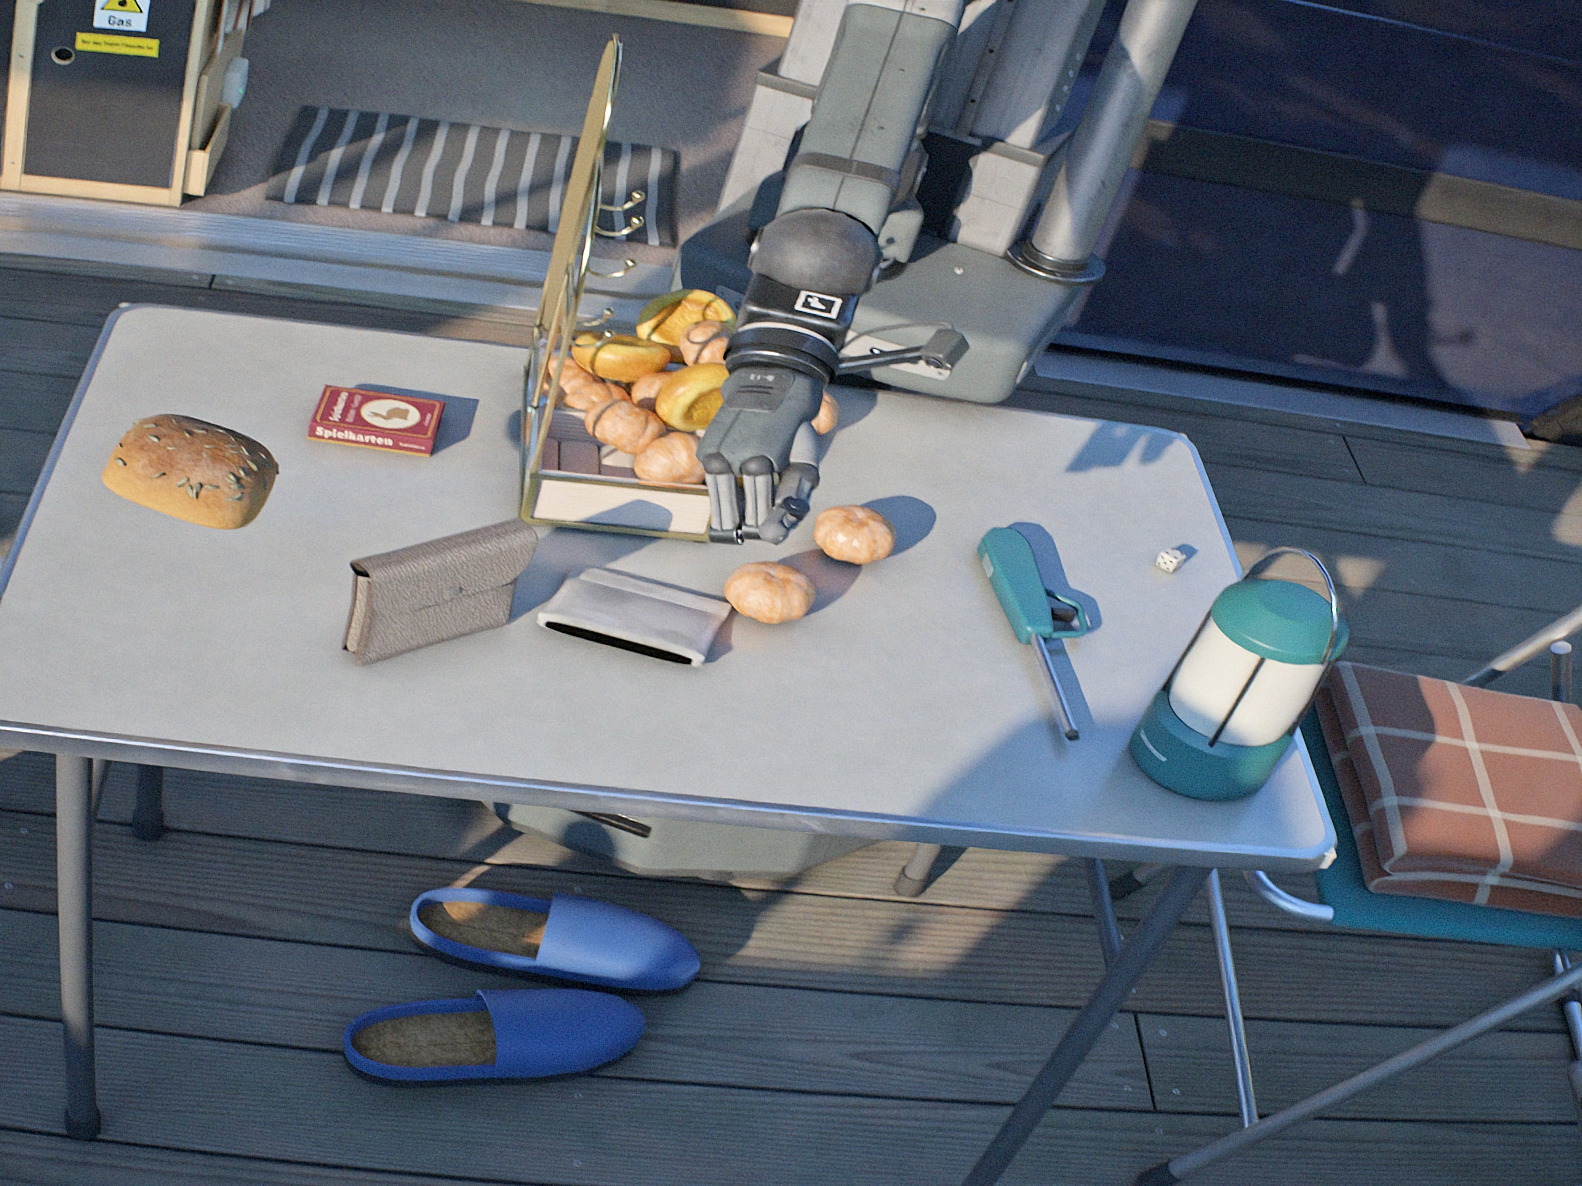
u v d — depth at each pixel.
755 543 1.669
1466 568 3.103
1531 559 3.163
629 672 1.513
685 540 1.655
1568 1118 2.211
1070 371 3.347
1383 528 3.148
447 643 1.501
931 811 1.453
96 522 1.536
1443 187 3.155
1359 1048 2.251
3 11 2.985
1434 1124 2.174
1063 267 1.954
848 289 1.328
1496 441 3.448
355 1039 1.983
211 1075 1.941
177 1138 1.872
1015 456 1.847
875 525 1.652
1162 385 3.369
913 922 2.293
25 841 2.134
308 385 1.734
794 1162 1.992
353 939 2.120
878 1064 2.116
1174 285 3.296
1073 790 1.498
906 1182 1.996
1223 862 1.484
